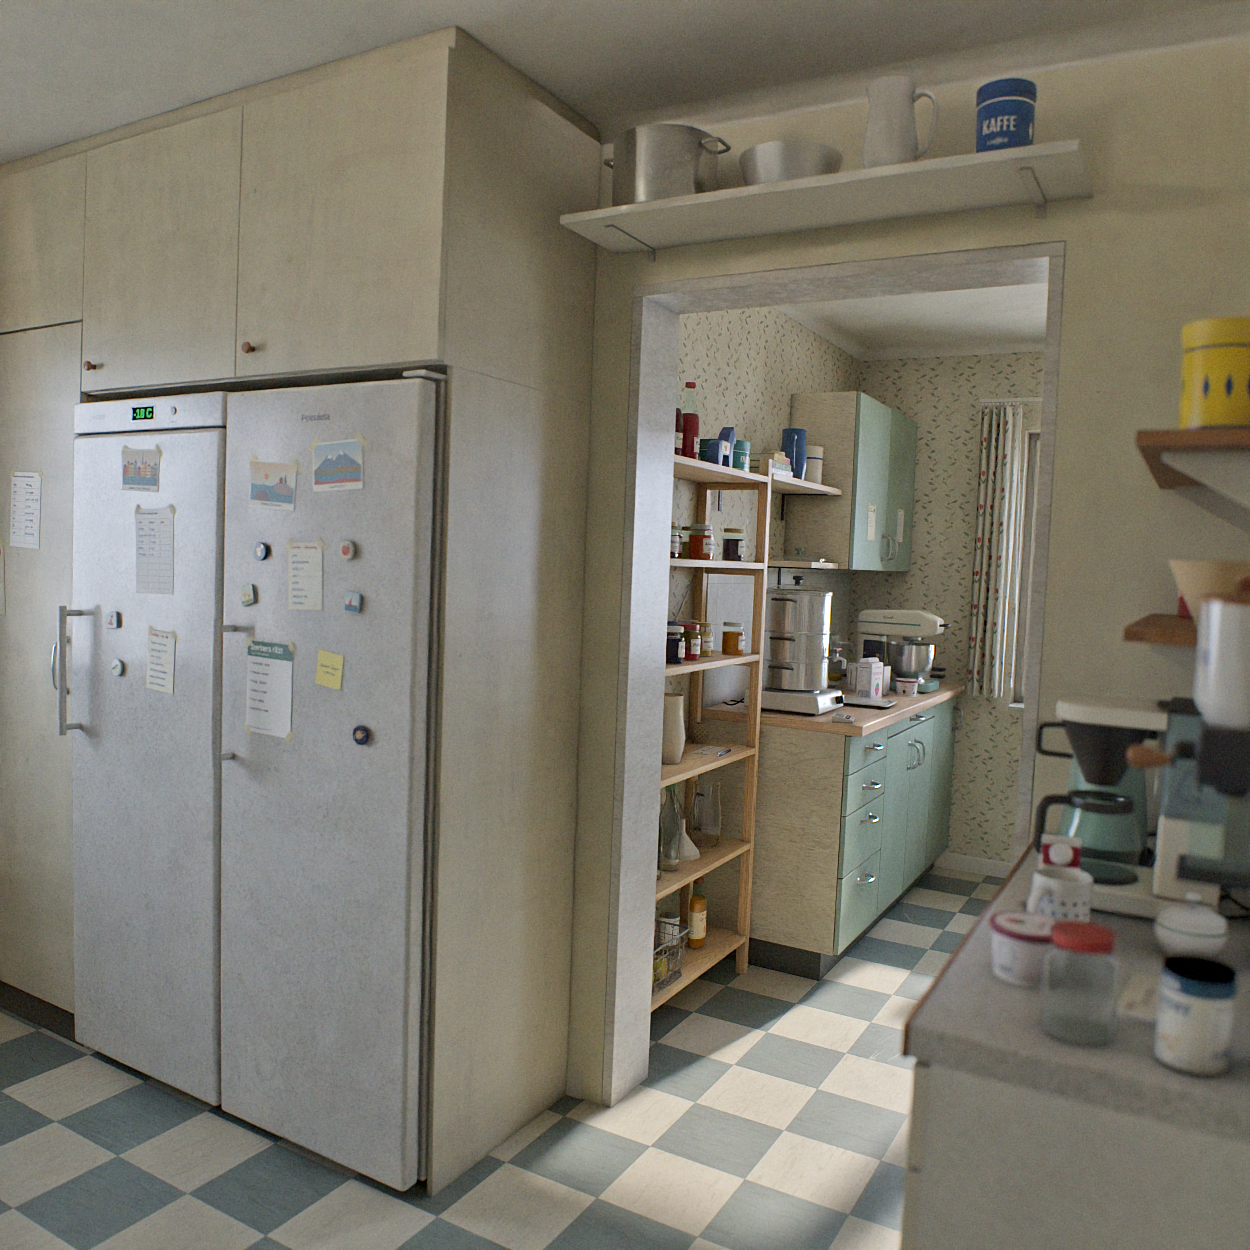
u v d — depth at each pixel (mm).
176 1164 2326
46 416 2790
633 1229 2175
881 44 2085
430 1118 2251
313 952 2305
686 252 2473
